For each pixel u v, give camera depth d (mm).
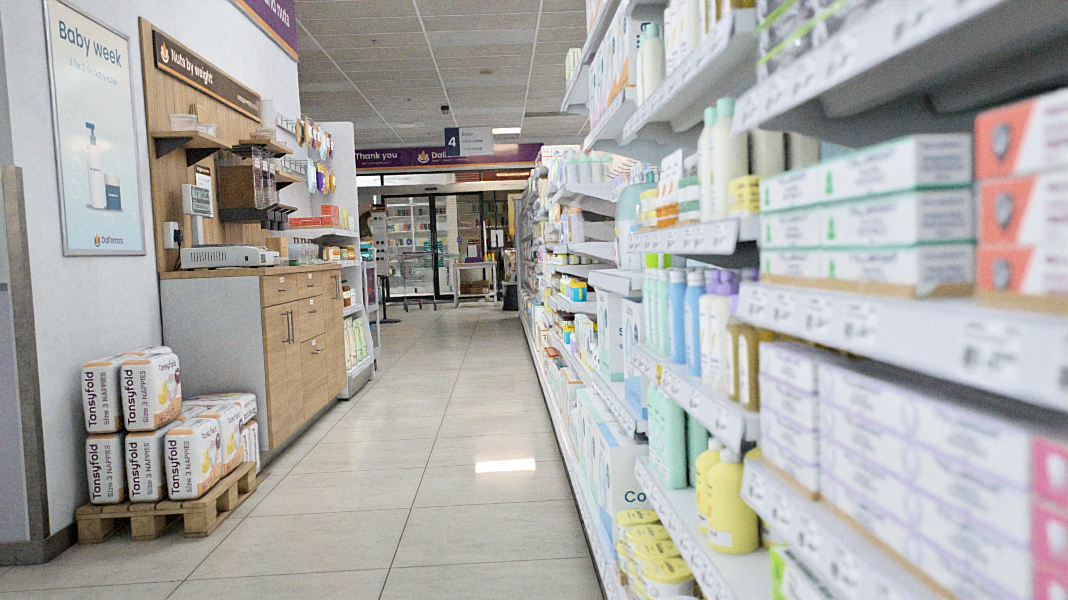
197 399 3560
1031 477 531
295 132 5940
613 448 1992
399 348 8714
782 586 998
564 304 4018
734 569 1264
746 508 1319
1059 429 534
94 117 3195
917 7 582
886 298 656
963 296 649
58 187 2914
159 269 3704
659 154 2831
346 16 8441
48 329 2816
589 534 2311
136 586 2501
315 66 10545
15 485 2722
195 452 2930
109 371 2899
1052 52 813
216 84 4525
